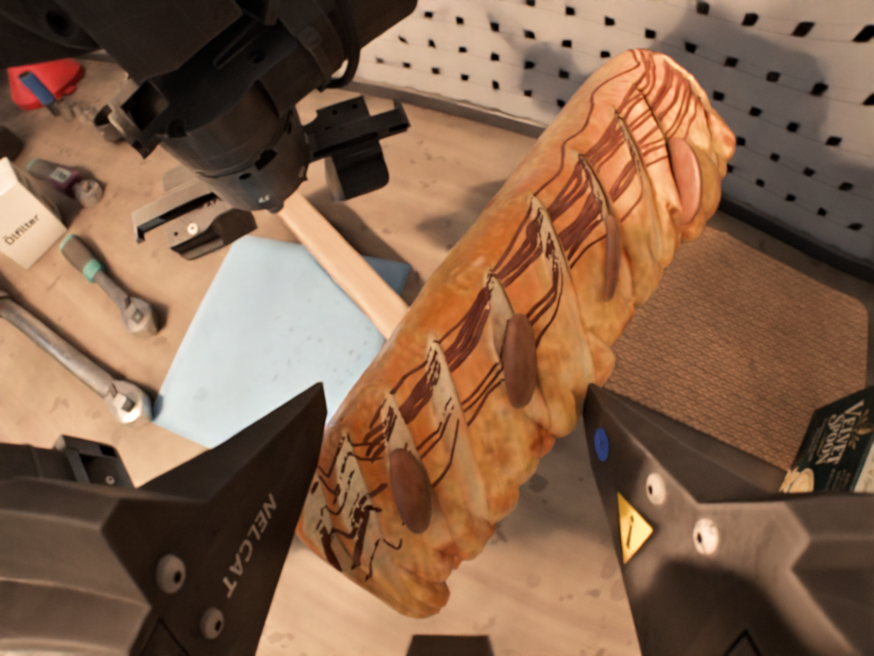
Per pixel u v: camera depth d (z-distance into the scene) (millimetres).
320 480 122
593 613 301
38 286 511
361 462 118
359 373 409
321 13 138
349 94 590
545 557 326
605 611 300
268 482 93
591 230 119
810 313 380
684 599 68
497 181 491
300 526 115
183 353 436
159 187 556
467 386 117
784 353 366
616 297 123
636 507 89
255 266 473
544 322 118
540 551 328
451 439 116
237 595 80
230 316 449
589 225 120
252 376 417
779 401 347
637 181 120
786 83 300
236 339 437
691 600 65
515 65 446
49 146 671
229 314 450
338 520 114
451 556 119
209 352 433
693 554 67
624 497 95
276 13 120
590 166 127
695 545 67
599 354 121
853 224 378
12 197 462
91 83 759
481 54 454
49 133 694
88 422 413
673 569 73
